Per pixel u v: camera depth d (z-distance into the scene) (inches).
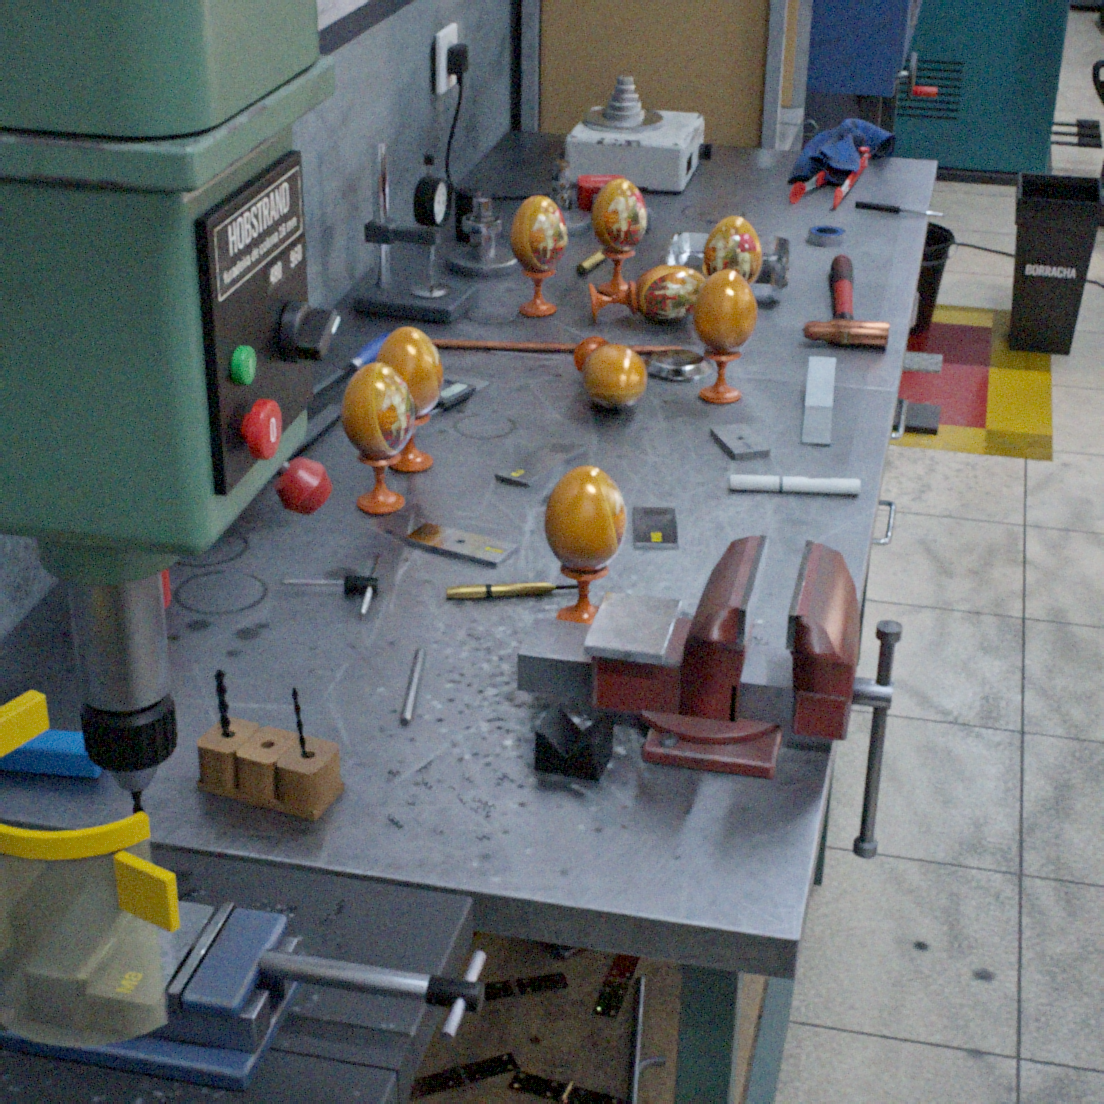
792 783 55.55
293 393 36.80
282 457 37.33
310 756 53.94
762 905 50.35
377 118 96.02
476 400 81.52
